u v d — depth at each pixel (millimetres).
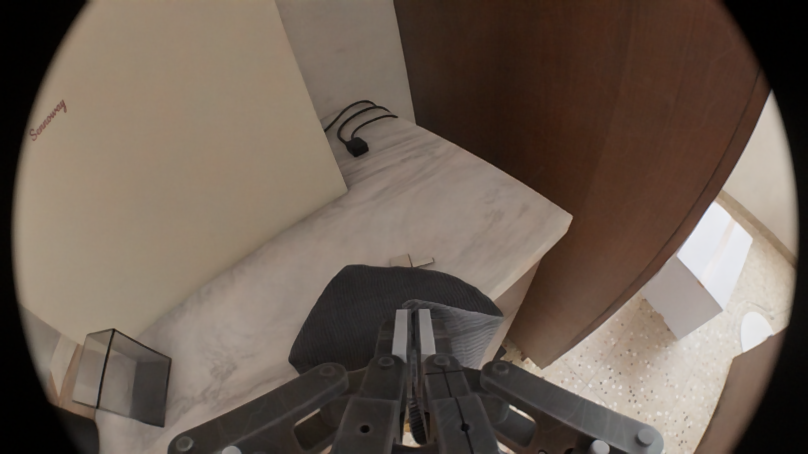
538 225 227
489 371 73
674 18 107
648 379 665
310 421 73
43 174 81
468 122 468
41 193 84
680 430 481
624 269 318
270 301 224
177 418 151
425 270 214
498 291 205
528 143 374
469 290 196
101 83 93
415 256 230
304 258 251
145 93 123
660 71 152
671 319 736
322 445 65
